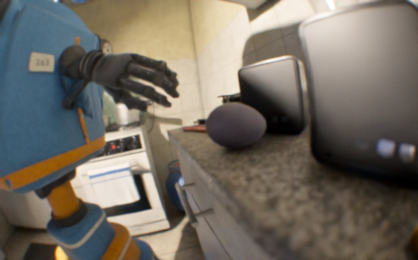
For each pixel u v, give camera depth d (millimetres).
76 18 204
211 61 1192
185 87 1521
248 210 76
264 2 499
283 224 58
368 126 60
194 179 323
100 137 344
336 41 64
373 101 53
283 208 69
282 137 210
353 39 52
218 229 229
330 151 91
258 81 235
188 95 1547
